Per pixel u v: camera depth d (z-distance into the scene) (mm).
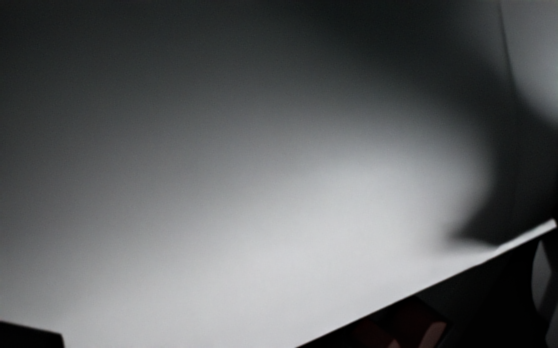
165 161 91
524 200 115
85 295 96
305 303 113
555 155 110
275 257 103
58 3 83
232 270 101
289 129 93
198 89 88
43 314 95
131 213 92
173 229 95
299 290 109
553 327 117
